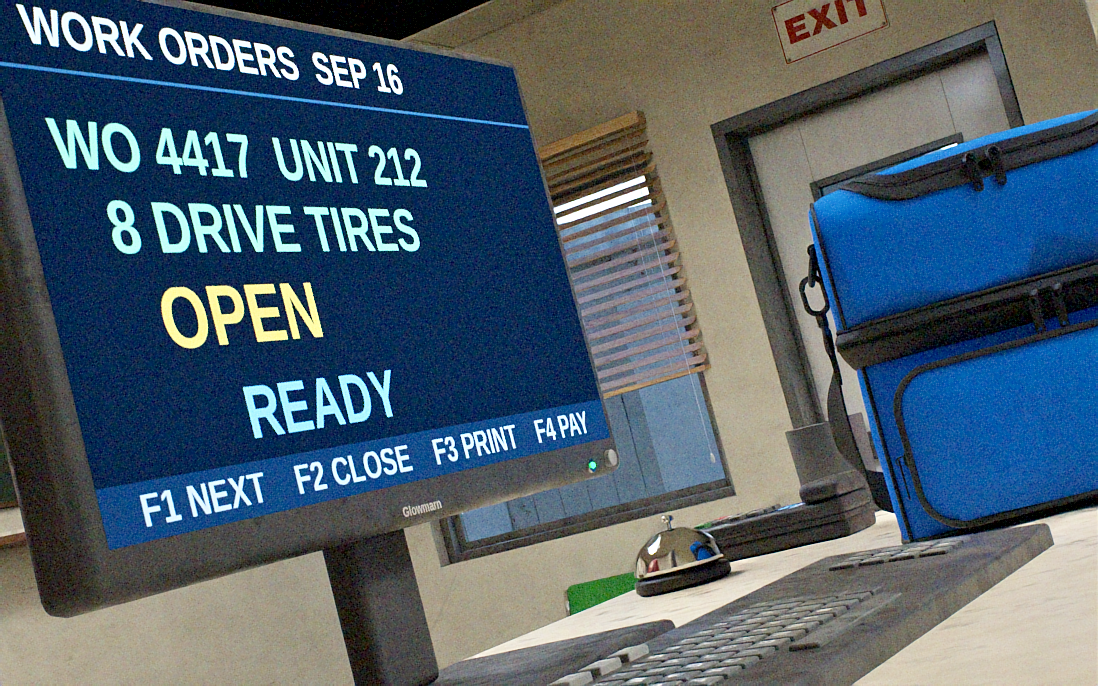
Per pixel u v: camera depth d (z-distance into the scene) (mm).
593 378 1220
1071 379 1200
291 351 929
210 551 833
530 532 5921
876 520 1626
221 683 5195
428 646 1024
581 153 5598
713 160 5393
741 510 5406
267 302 922
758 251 5345
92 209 826
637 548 5600
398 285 1037
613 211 5529
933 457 1221
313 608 5659
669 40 5448
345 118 1036
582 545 5704
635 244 5495
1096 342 1200
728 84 5354
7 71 802
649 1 5477
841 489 1526
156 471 815
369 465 962
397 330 1022
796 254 5427
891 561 990
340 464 939
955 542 1000
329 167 1008
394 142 1077
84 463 777
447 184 1119
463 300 1097
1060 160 1241
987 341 1250
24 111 805
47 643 4663
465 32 5709
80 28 854
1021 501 1209
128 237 842
